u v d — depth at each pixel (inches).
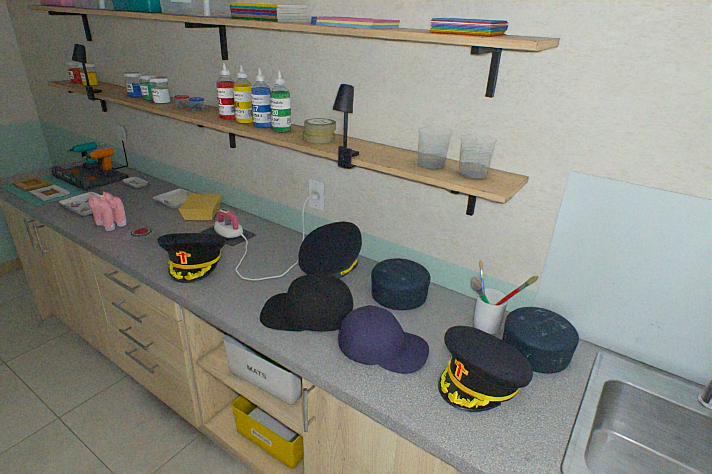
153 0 67.13
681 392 46.10
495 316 51.99
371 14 54.31
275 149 72.22
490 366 40.70
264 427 67.19
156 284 60.77
